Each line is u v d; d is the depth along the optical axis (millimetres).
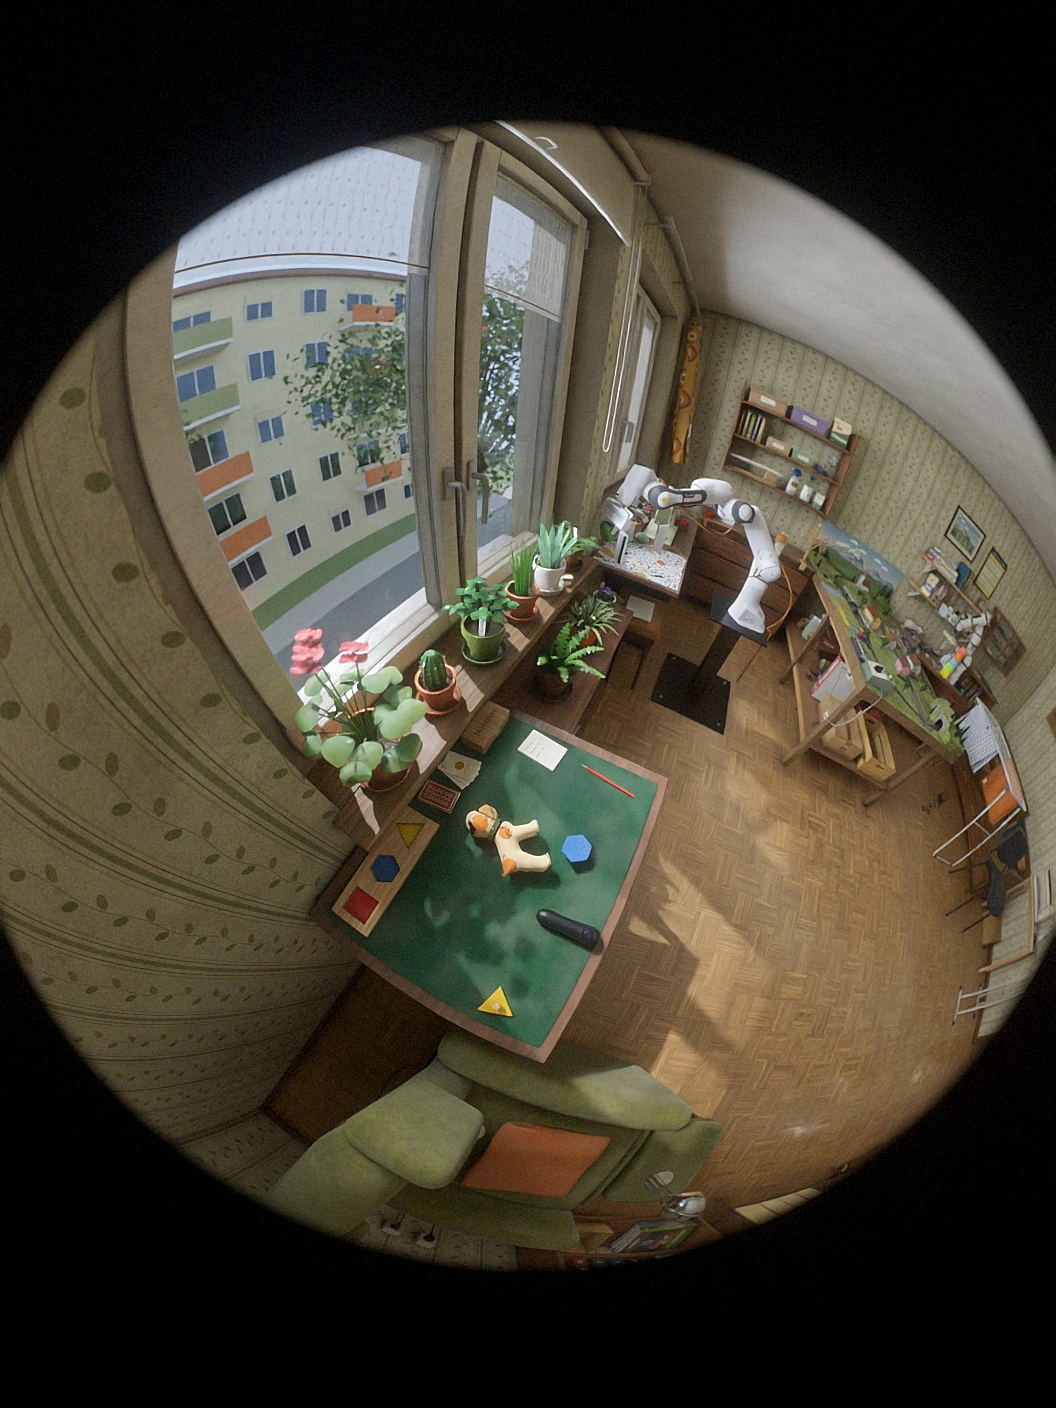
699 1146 283
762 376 1323
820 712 1638
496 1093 451
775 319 802
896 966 737
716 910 1180
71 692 101
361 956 499
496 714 862
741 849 1367
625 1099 374
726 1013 856
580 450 958
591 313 571
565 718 1049
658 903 1215
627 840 713
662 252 469
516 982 505
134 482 135
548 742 862
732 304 869
